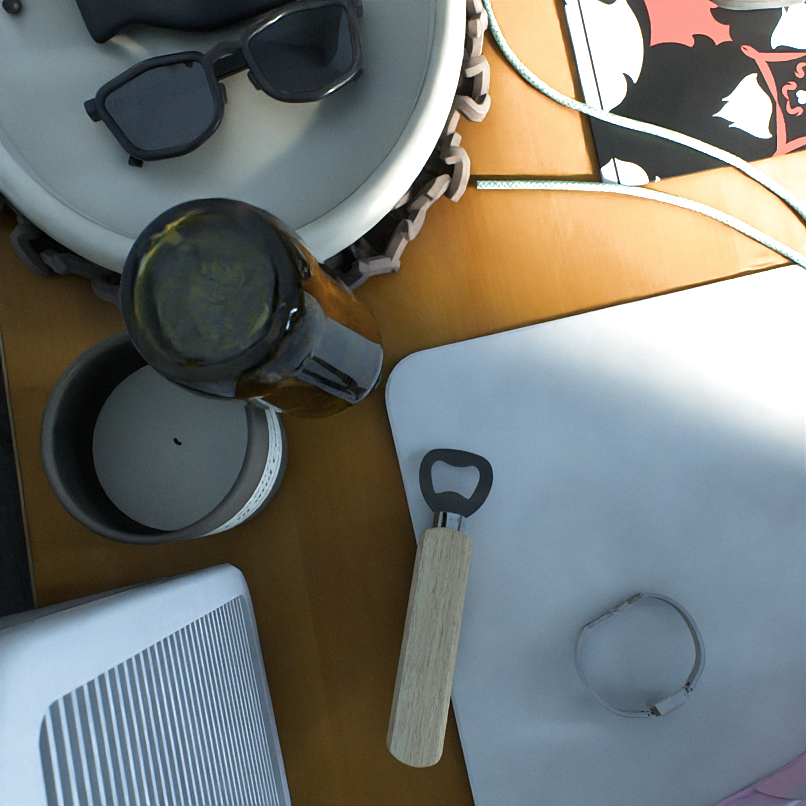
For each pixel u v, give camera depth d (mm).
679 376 427
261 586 414
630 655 409
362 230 390
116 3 396
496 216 439
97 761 197
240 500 330
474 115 423
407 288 434
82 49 408
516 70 449
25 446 422
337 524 418
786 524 417
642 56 448
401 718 369
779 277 434
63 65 406
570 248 437
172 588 285
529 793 400
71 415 335
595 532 416
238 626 378
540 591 412
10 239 435
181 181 400
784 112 444
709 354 428
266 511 418
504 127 445
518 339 429
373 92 406
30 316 430
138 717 232
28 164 398
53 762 176
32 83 405
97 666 203
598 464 421
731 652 409
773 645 410
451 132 432
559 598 412
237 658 362
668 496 419
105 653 210
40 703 171
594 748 403
